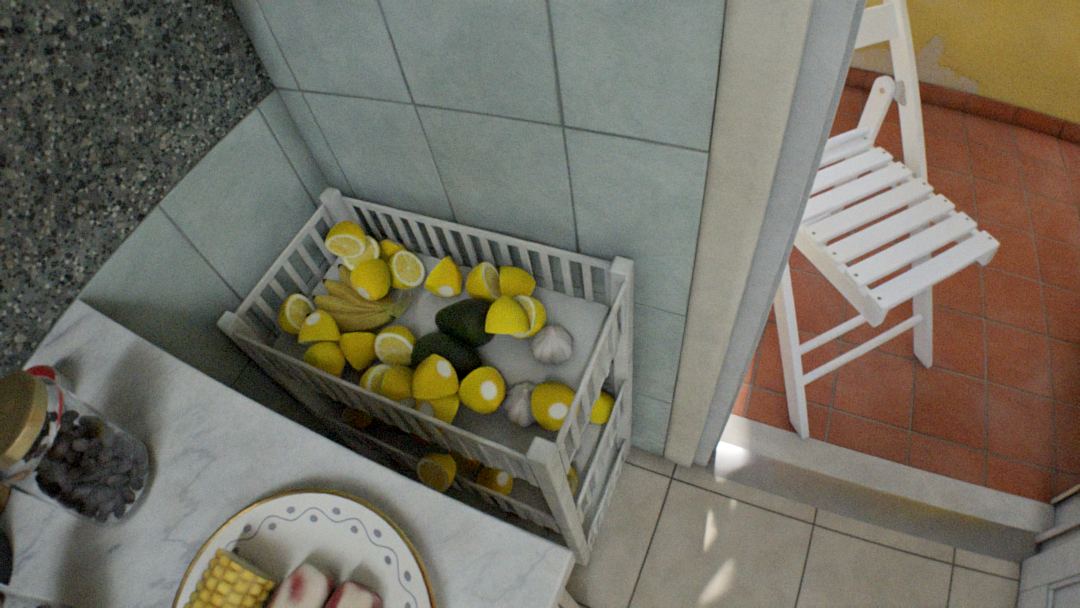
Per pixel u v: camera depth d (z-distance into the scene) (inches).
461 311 28.76
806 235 40.04
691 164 21.94
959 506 41.83
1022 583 35.99
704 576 42.60
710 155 21.23
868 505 43.43
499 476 34.25
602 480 45.66
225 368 31.05
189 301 27.69
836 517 43.55
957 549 39.77
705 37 17.41
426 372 25.56
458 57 22.49
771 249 24.23
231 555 12.76
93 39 19.32
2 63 16.00
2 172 17.24
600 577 43.79
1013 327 50.85
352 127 29.38
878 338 47.88
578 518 31.60
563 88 21.61
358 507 13.96
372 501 14.67
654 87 19.82
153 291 25.48
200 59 24.56
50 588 13.70
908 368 50.40
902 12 37.90
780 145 19.37
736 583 41.85
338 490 14.98
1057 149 64.90
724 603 41.08
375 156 30.68
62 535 14.82
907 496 43.36
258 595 12.21
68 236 20.68
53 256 20.20
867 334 53.35
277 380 32.81
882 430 47.29
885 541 41.55
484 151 26.58
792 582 41.11
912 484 43.87
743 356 31.85
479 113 24.74
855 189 41.90
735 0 15.91
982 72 66.13
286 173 31.93
